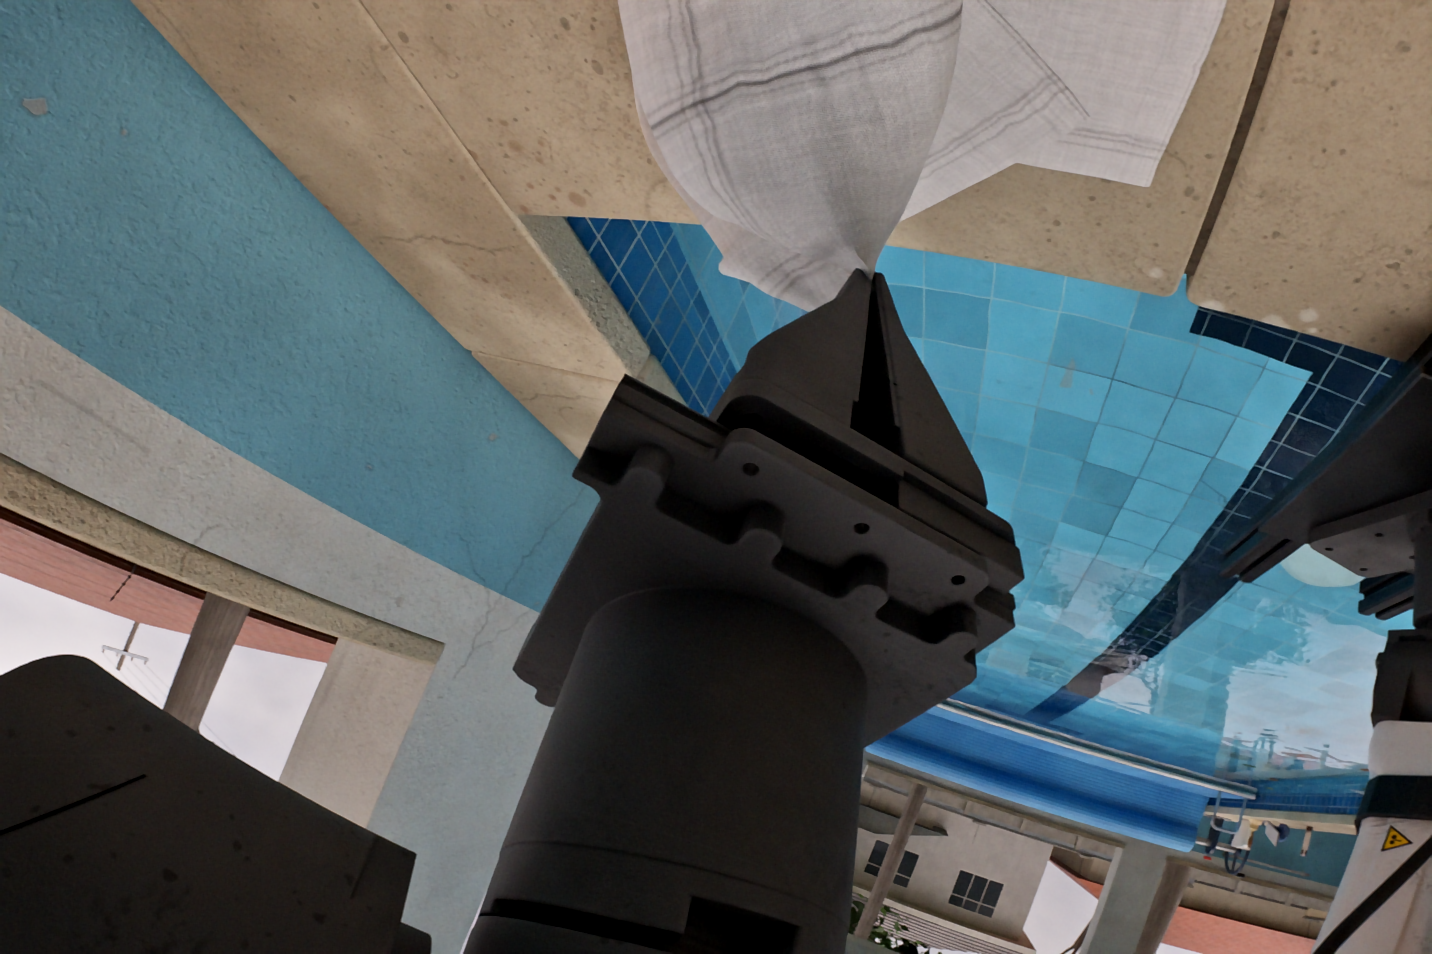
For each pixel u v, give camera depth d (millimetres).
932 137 159
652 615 106
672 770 83
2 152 301
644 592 112
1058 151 243
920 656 110
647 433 97
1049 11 189
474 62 327
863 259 162
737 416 106
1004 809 4903
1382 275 203
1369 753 206
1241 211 221
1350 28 136
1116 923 4208
